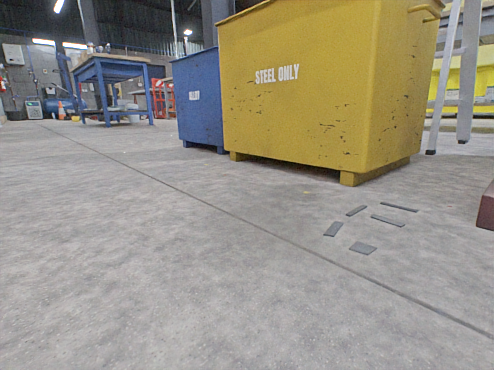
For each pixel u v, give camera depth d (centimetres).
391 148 72.2
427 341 22.4
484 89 370.2
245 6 1257.3
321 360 20.9
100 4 910.5
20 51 757.0
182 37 1121.9
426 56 78.3
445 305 26.5
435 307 26.4
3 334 24.0
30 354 21.9
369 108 59.2
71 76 873.6
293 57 71.4
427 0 70.8
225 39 91.2
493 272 31.6
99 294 29.0
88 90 912.8
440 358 20.9
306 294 28.4
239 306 26.9
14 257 36.8
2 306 27.5
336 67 62.8
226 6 227.1
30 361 21.3
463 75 126.1
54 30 818.0
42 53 814.5
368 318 25.0
